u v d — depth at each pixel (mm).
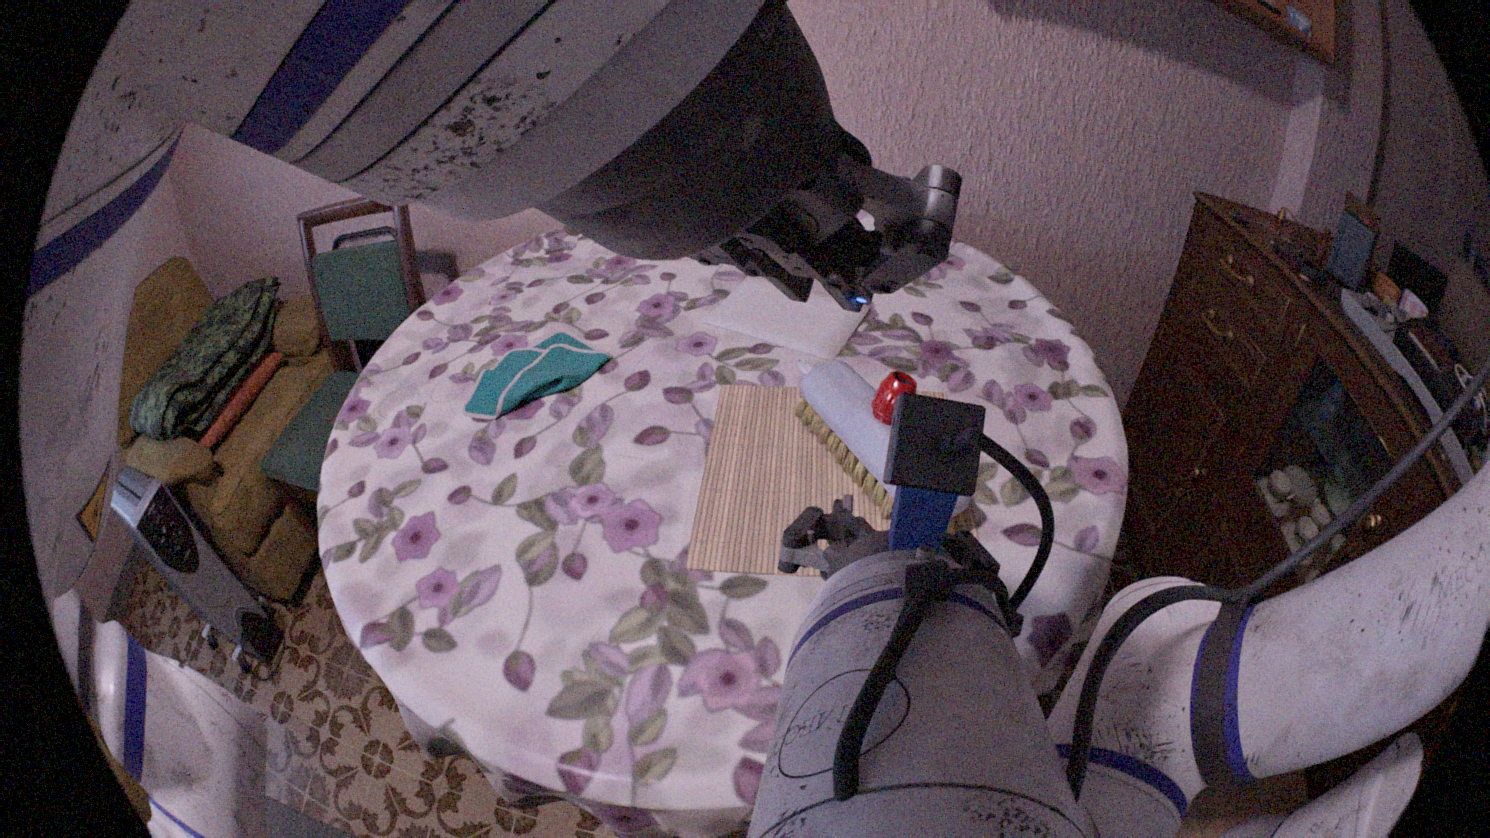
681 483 604
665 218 111
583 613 482
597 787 351
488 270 1010
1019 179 1173
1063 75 996
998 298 891
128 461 781
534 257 1047
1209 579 939
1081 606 457
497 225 1336
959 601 196
